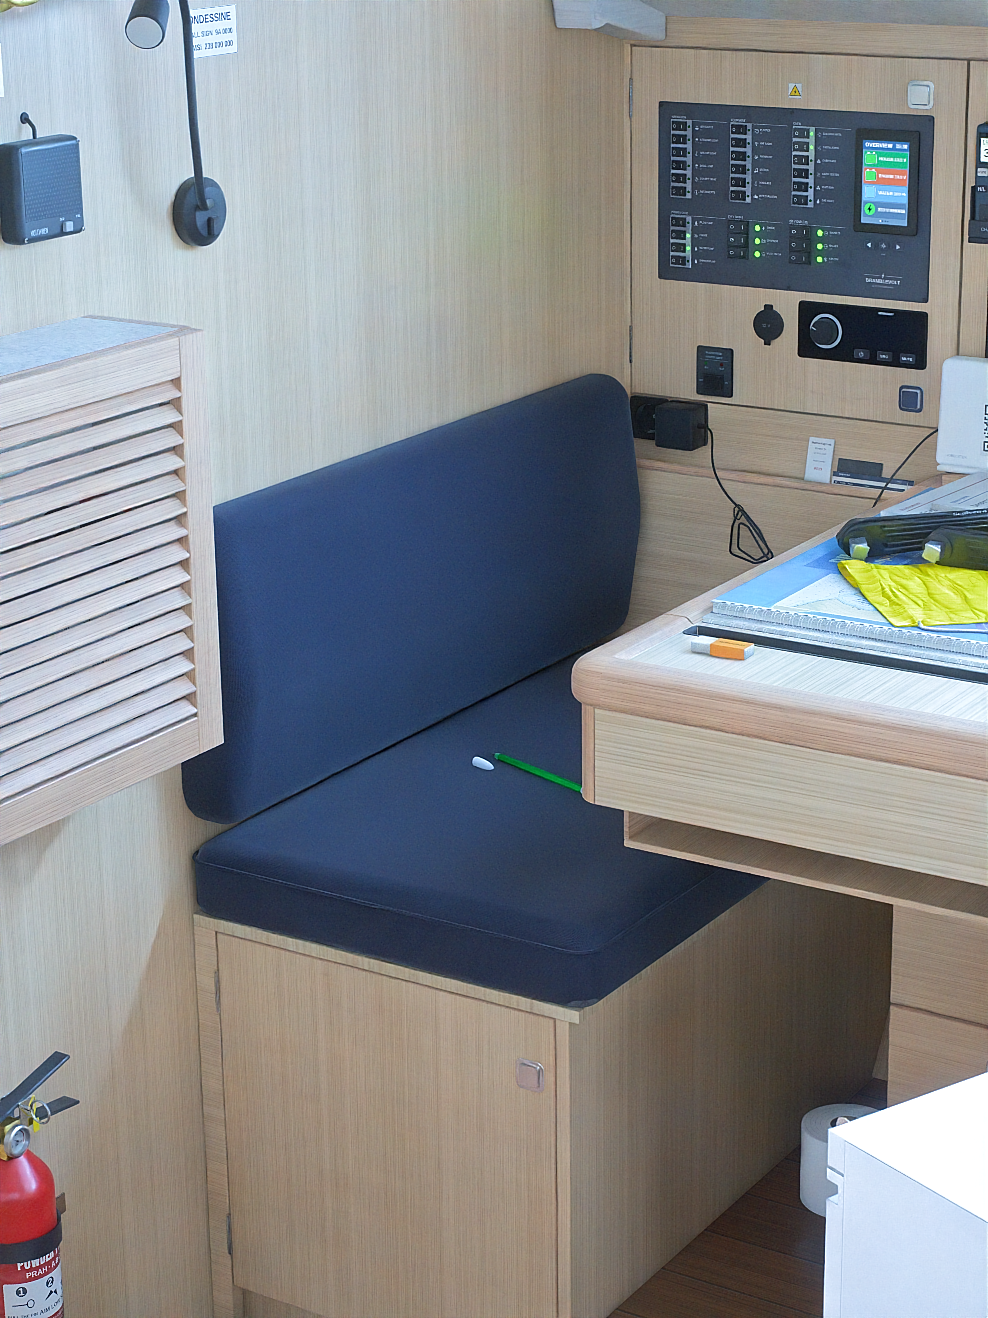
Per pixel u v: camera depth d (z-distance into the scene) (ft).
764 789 8.681
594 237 11.688
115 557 8.564
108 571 8.592
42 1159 9.491
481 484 10.773
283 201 9.818
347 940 9.568
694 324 11.823
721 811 8.792
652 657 9.059
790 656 9.046
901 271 11.219
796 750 8.579
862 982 11.255
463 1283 9.750
